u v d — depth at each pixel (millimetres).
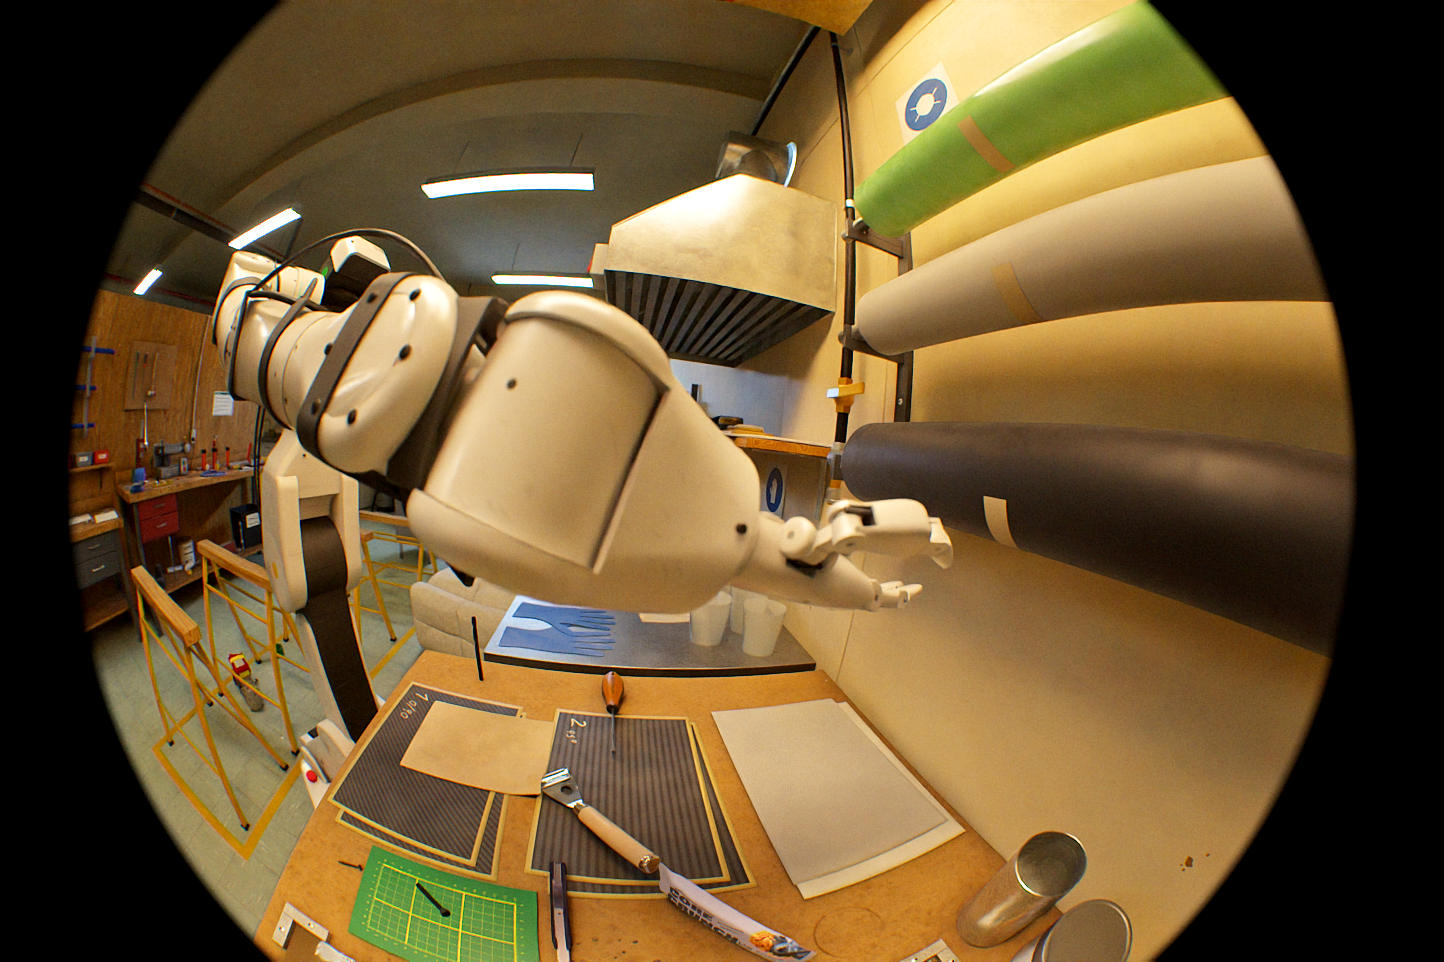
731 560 148
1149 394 181
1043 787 213
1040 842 147
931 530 160
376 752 275
